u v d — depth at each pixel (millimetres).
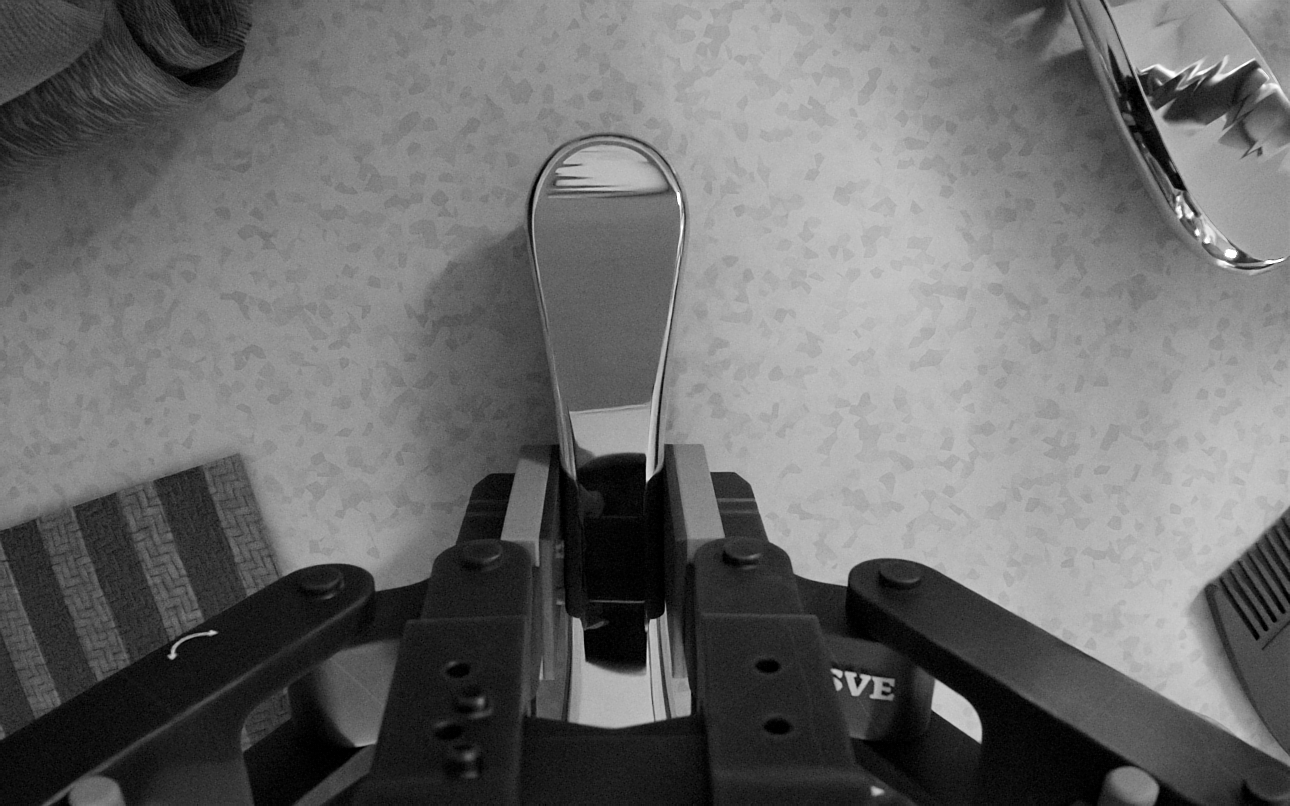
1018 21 169
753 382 174
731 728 86
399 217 171
